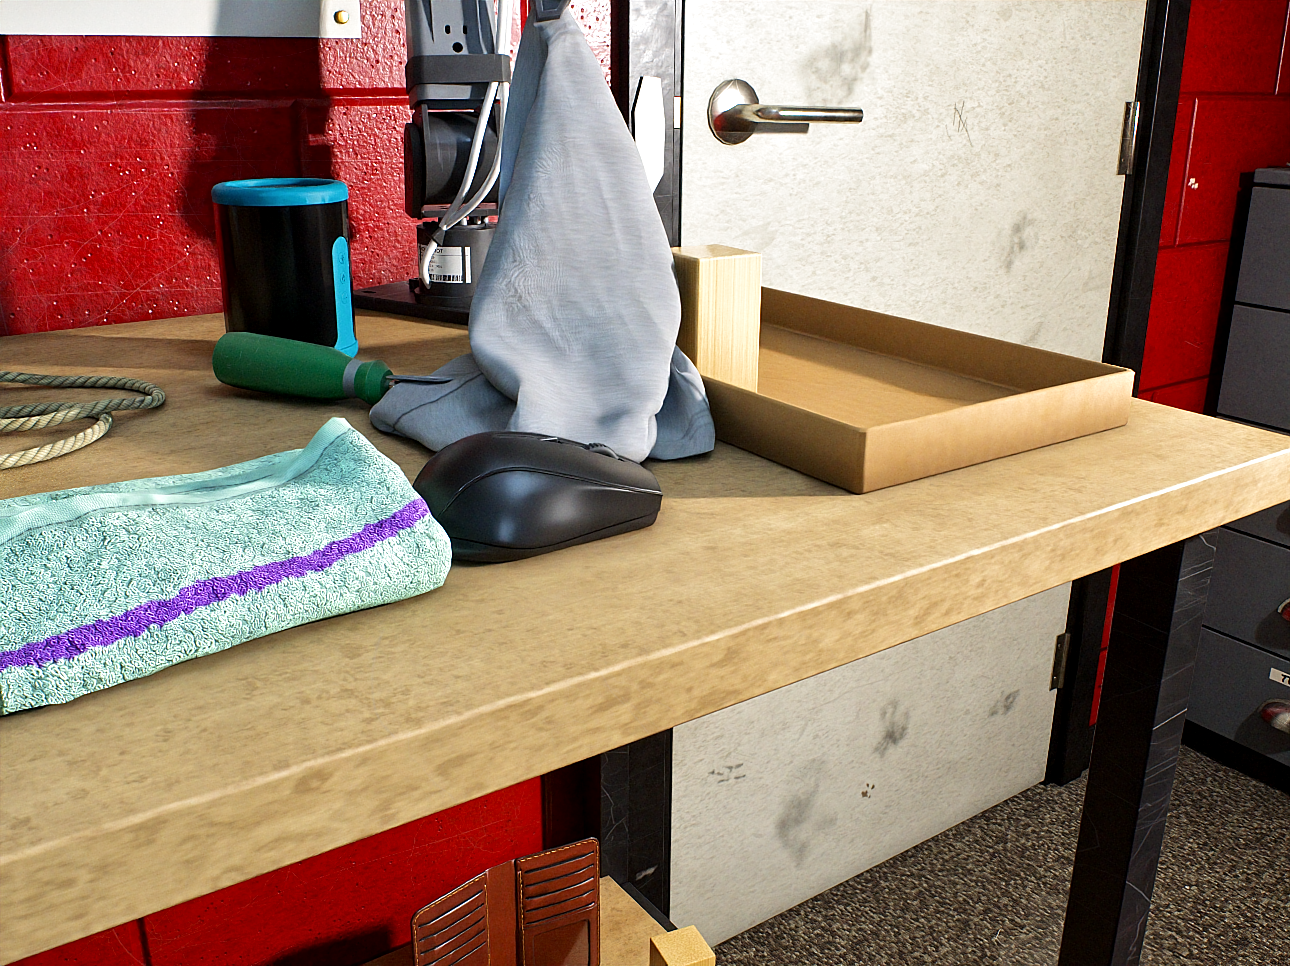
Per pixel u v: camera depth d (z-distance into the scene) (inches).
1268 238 64.41
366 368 24.91
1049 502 19.96
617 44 40.91
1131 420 24.78
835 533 18.55
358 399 25.95
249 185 29.01
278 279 27.45
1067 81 54.98
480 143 32.07
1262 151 66.24
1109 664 25.90
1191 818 68.00
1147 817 26.31
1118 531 20.09
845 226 49.36
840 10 46.12
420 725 13.02
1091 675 69.53
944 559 17.59
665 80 41.68
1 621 13.54
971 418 21.35
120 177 33.01
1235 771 72.65
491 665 14.35
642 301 23.46
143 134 33.05
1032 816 68.25
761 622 15.62
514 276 22.53
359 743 12.65
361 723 13.04
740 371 25.12
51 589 13.95
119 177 32.99
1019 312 57.49
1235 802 69.50
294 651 14.65
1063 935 28.35
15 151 31.33
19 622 13.56
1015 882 62.60
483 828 46.94
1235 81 62.88
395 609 15.82
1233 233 66.74
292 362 25.13
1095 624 68.22
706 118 43.88
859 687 58.20
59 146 31.91
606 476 18.08
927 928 59.19
